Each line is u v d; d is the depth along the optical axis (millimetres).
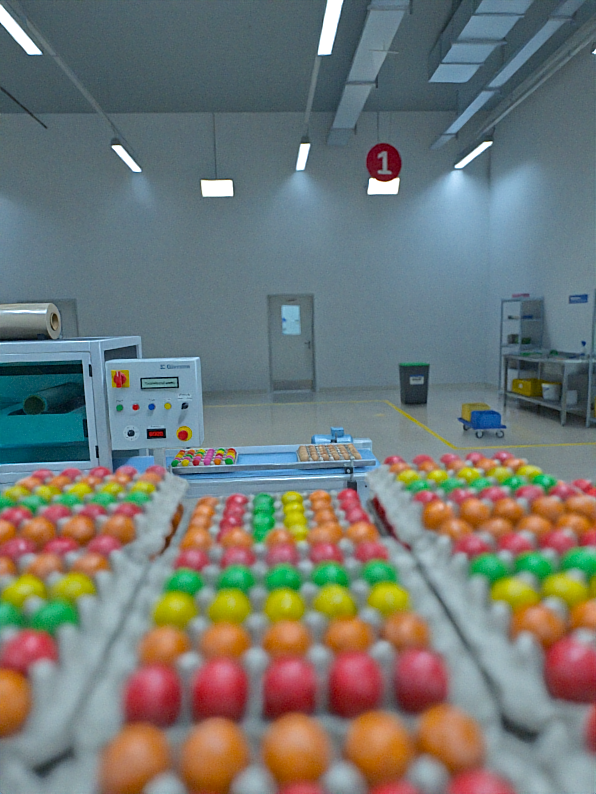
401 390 9587
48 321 2416
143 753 296
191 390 1995
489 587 503
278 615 444
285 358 11324
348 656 372
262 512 820
